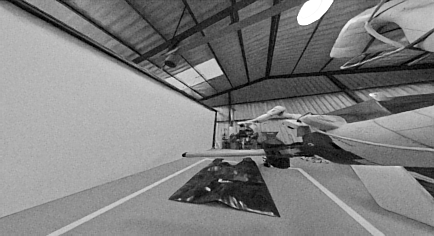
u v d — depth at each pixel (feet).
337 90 12.448
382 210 0.740
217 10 7.678
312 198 0.876
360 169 0.894
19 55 0.835
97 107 1.197
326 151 0.400
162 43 9.028
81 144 1.036
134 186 1.070
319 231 0.580
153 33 8.229
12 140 0.749
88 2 6.027
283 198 0.875
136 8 6.693
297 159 2.211
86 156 1.050
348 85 12.292
